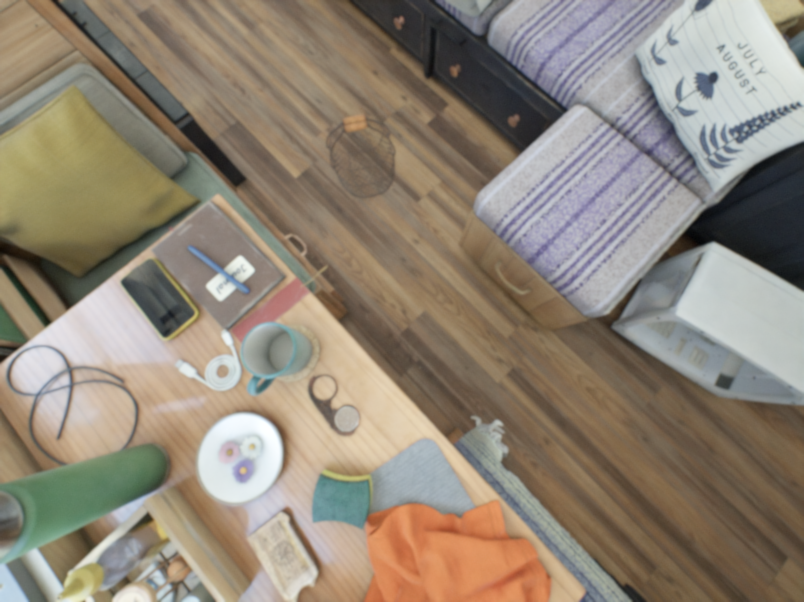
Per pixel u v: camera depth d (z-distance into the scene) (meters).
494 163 1.517
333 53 1.633
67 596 0.382
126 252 0.915
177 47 1.631
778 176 1.005
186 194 0.910
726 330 1.001
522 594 0.504
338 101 1.577
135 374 0.594
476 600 0.511
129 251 0.916
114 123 0.790
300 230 1.440
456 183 1.494
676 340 1.310
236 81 1.594
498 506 0.549
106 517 0.546
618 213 0.957
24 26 0.625
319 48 1.638
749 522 1.222
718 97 0.866
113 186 0.772
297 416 0.582
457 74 1.452
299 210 1.459
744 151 0.874
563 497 1.233
